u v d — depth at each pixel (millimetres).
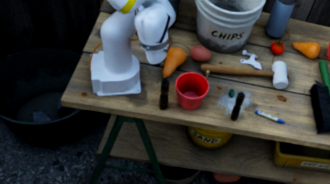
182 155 1842
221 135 1756
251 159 1917
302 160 1856
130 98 1381
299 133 1471
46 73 2097
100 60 1352
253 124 1443
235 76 1551
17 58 1956
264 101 1516
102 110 1355
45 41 2123
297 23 1823
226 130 1427
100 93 1363
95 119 2168
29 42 2132
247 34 1572
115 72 1323
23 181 1915
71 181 1959
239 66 1586
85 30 2046
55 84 2163
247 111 1469
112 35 1193
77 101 1328
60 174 1967
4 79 1948
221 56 1593
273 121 1473
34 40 2119
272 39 1722
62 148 2040
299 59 1693
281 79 1527
